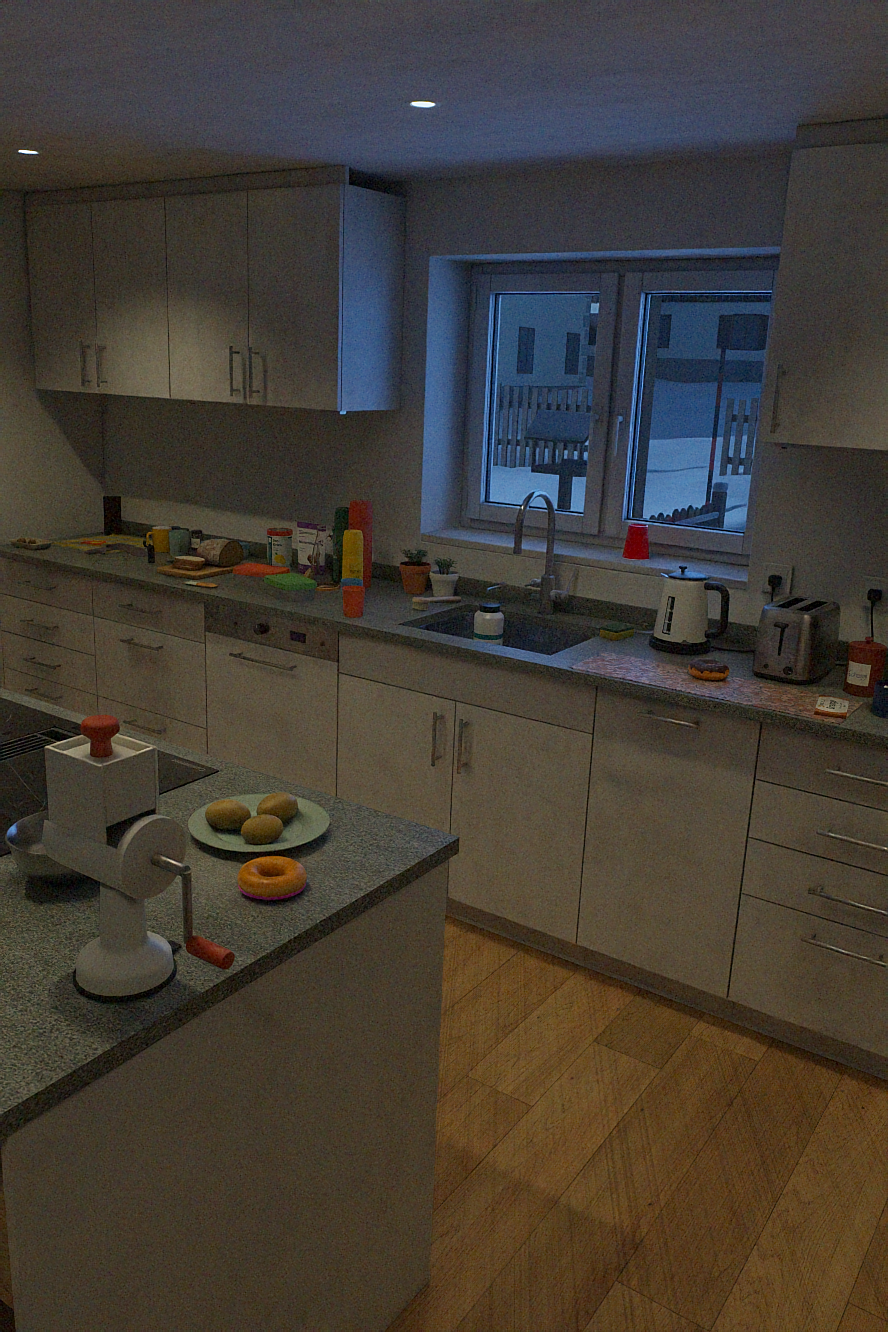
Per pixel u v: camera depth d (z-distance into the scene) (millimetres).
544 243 3369
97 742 1326
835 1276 2115
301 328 3539
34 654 4332
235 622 3629
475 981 3076
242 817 1816
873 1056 2722
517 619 3540
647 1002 3005
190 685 3829
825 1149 2461
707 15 1813
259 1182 1553
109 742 1335
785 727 2616
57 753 1320
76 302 4141
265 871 1655
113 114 2755
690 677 2855
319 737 3517
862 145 2493
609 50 2034
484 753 3149
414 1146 1923
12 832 1649
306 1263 1697
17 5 1900
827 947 2620
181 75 2339
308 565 4018
